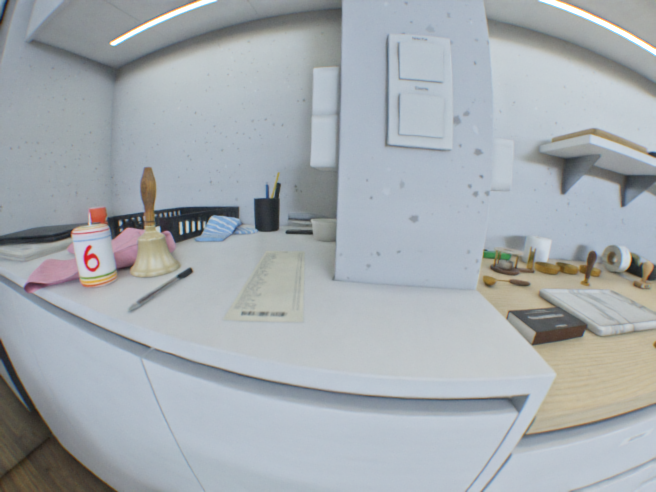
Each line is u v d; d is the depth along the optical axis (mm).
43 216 606
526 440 163
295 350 178
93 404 270
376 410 164
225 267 366
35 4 295
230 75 724
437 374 149
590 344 214
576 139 436
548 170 617
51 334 249
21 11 268
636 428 122
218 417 194
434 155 273
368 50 254
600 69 465
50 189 622
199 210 842
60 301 215
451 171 274
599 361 180
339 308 249
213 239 551
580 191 603
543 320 256
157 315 209
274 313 233
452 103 246
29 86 429
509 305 349
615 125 505
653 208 523
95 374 235
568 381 167
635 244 578
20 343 330
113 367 216
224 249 479
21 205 510
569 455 144
